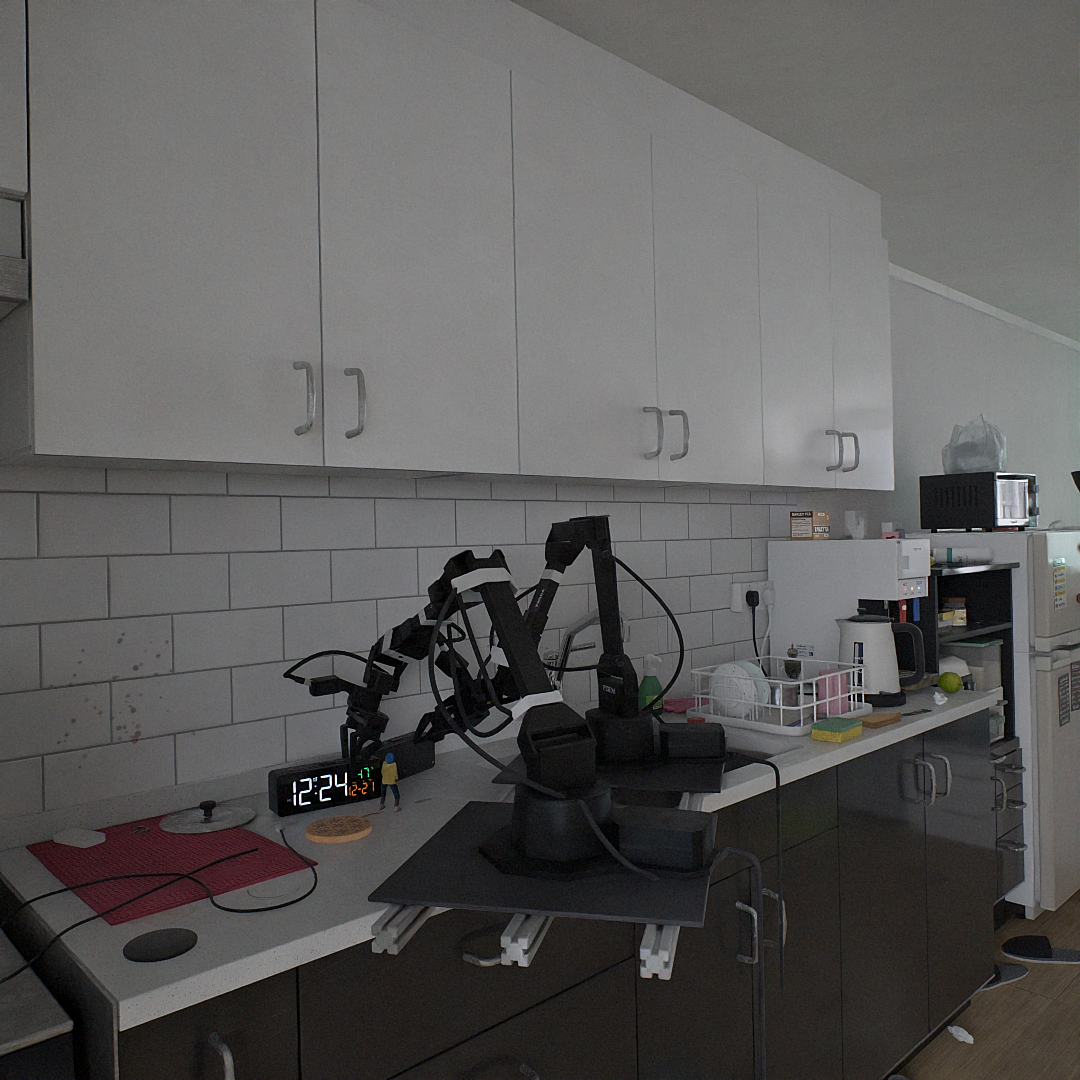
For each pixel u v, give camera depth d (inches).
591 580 85.92
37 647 53.28
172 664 58.71
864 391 97.63
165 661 58.40
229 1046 37.90
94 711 55.38
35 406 42.14
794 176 90.12
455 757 71.78
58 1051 35.01
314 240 52.33
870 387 98.59
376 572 69.52
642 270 72.48
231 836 53.03
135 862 48.96
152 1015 35.01
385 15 55.98
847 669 90.03
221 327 48.41
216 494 60.94
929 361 139.23
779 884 63.58
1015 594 116.37
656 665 92.29
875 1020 76.61
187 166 47.28
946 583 121.22
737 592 100.55
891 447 101.75
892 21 67.91
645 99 74.38
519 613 49.88
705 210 78.46
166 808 58.03
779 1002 66.55
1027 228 115.74
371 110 55.16
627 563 89.51
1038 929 114.30
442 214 58.76
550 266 65.41
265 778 62.72
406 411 56.54
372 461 54.77
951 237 118.77
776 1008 66.26
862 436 97.13
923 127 86.03
